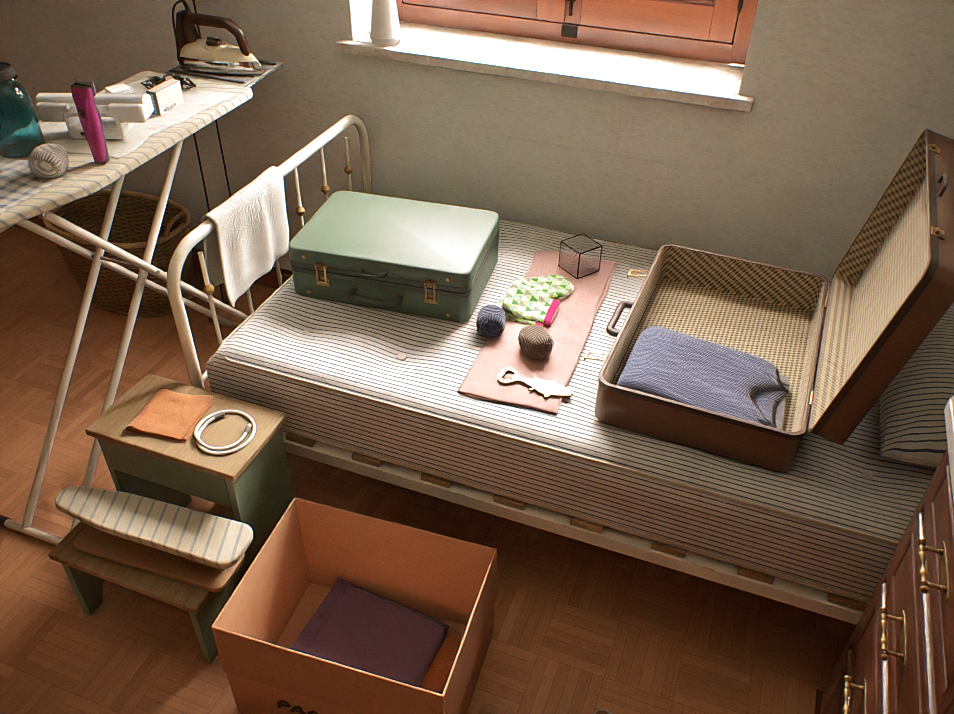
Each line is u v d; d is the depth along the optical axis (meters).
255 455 1.735
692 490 1.580
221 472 1.680
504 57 2.205
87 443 2.333
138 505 1.726
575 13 2.254
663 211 2.258
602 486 1.649
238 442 1.739
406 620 1.805
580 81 2.102
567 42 2.308
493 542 2.073
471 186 2.435
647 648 1.842
